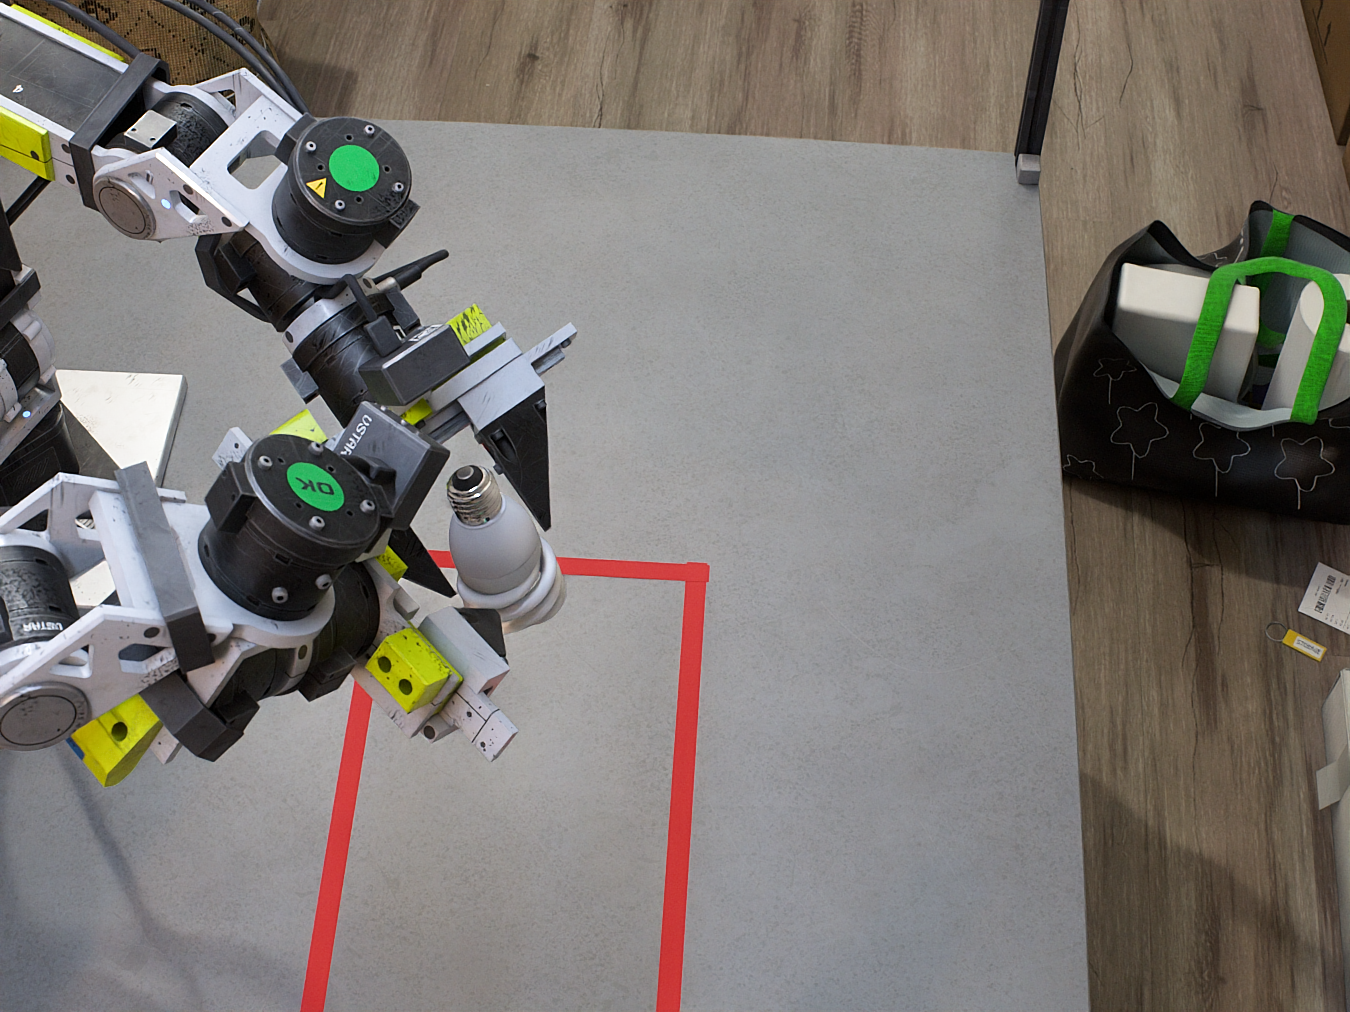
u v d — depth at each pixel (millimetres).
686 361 1578
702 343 1589
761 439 1533
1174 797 2178
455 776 1355
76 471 1465
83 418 1515
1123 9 2986
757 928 1292
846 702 1395
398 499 903
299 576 810
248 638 817
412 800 1343
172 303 1608
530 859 1319
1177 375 2299
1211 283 2250
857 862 1321
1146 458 2358
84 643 767
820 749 1372
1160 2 3000
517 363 1075
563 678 1403
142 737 834
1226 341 2240
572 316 1604
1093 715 2240
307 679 899
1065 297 2620
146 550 794
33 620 779
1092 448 2366
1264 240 2451
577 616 1434
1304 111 2860
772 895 1306
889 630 1431
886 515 1492
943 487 1508
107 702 801
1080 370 2297
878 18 2954
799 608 1441
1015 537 1482
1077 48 2926
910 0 2982
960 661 1417
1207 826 2157
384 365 990
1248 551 2380
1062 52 2919
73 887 1296
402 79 2854
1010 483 1512
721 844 1328
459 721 952
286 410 1542
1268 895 2106
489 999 1259
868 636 1428
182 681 828
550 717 1384
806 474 1513
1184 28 2964
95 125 1055
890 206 1685
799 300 1619
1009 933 1291
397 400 997
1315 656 2287
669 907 1300
